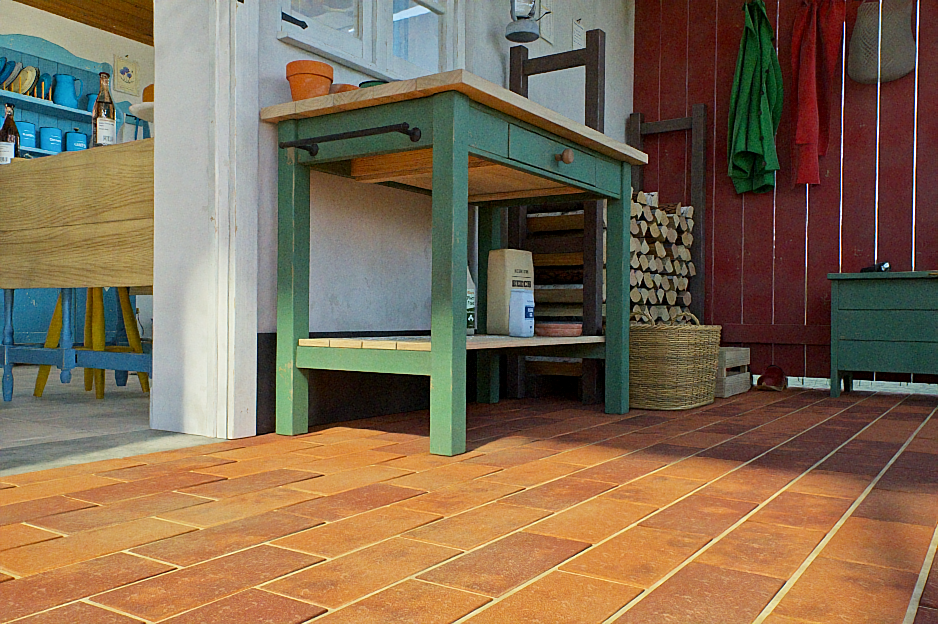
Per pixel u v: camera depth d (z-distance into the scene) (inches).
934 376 121.64
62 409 92.70
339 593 32.49
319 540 40.00
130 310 110.39
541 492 51.16
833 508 47.80
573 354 95.62
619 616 30.31
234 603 31.20
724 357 111.30
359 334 85.93
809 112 127.02
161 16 77.01
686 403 96.49
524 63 108.43
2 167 97.98
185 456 63.06
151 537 40.37
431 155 74.81
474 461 61.71
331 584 33.55
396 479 54.71
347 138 66.46
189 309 74.63
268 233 75.53
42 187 91.14
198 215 73.96
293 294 73.32
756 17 131.99
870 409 100.38
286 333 73.67
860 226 127.25
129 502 47.76
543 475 56.65
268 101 75.41
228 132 71.70
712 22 140.43
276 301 76.41
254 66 72.92
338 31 85.94
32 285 92.25
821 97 130.00
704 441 72.92
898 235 124.36
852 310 113.49
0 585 33.35
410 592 32.61
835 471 59.73
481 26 105.81
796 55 131.43
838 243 128.99
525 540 40.22
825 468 60.68
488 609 30.84
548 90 121.49
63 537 40.39
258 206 74.47
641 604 31.50
